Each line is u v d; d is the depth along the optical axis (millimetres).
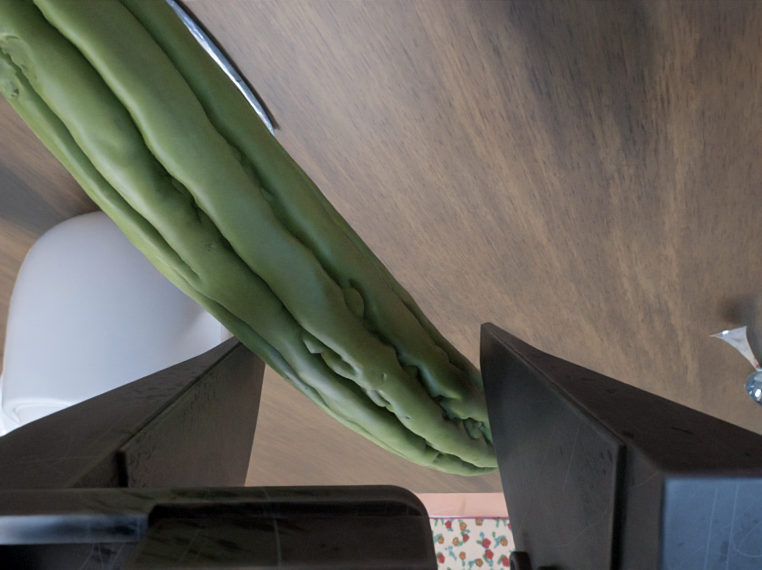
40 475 59
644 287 283
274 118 211
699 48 170
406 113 203
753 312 292
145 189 81
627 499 66
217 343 250
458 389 124
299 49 185
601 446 71
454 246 270
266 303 95
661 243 252
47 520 51
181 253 88
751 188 217
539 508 94
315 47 183
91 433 69
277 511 54
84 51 73
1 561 53
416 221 256
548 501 90
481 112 199
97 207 273
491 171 224
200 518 54
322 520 53
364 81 193
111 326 221
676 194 224
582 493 77
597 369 371
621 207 234
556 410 86
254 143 87
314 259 95
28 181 261
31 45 71
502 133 206
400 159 223
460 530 884
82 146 77
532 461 97
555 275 282
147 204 83
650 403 79
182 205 85
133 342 223
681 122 194
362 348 104
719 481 59
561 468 84
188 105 80
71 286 224
